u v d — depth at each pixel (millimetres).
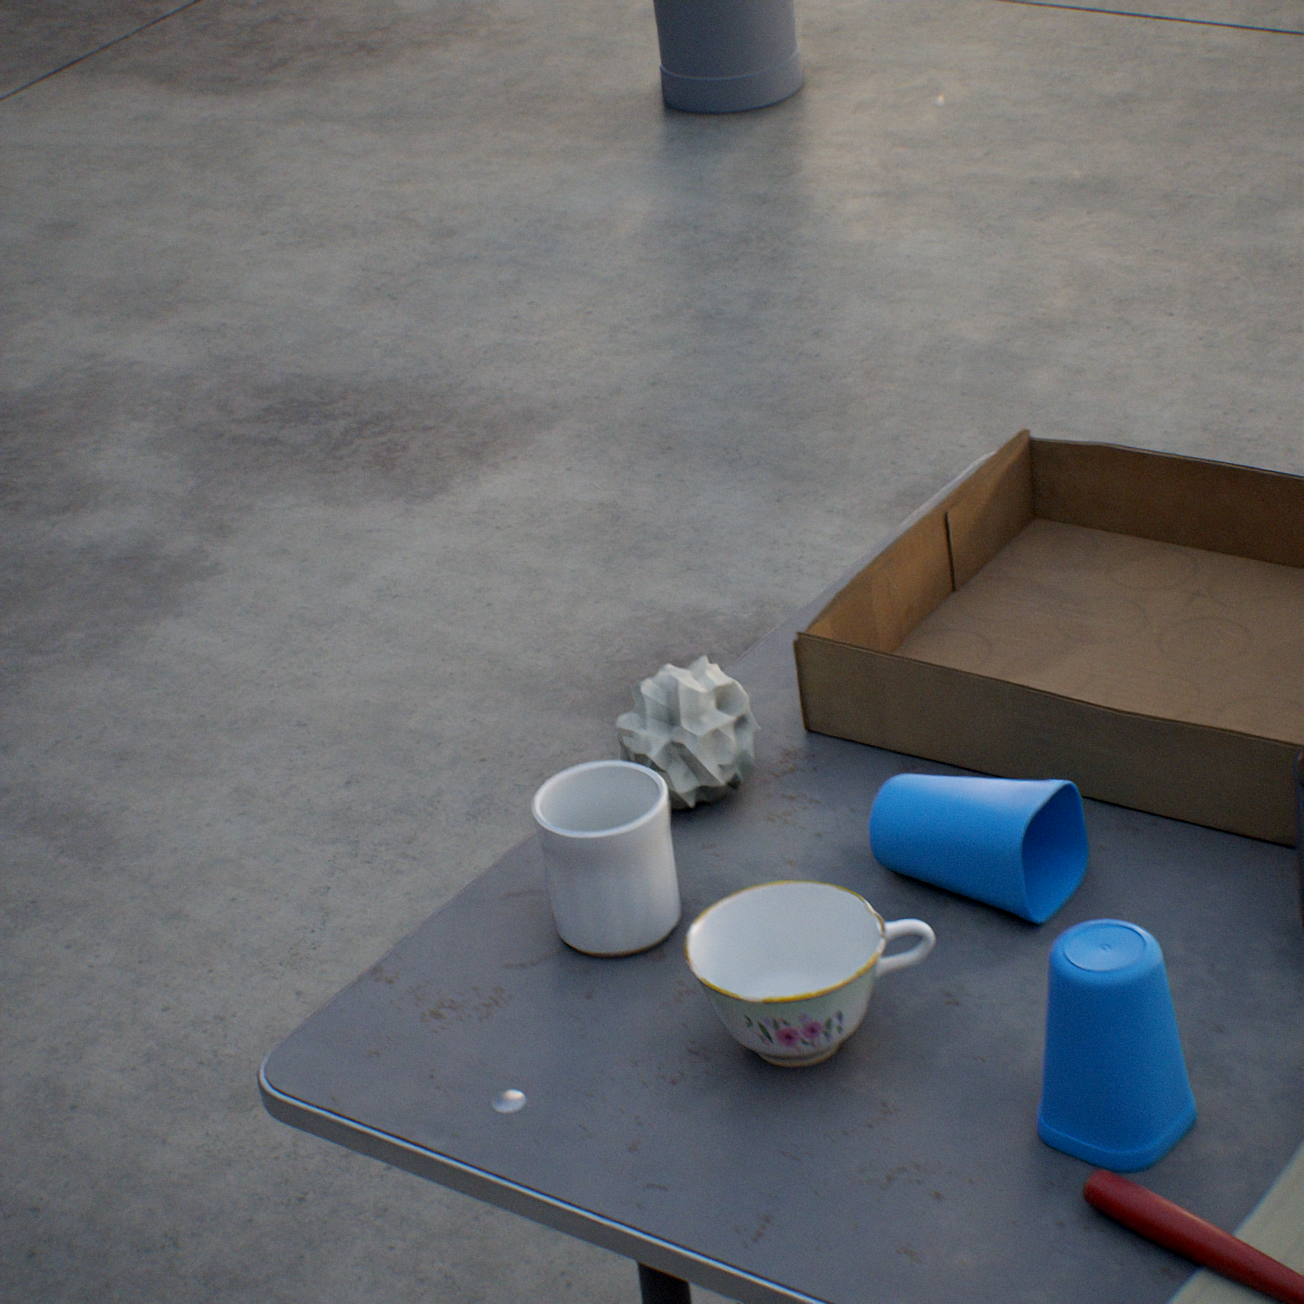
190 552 3778
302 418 4054
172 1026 2971
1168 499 1971
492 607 3575
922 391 3901
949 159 4514
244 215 4664
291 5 5452
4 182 4900
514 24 5228
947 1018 1611
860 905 1603
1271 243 4141
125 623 3649
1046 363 3924
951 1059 1583
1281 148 4401
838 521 3645
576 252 4397
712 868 1751
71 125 5080
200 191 4767
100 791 3343
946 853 1672
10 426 4142
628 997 1660
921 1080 1572
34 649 3623
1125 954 1471
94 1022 2992
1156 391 3824
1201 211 4254
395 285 4377
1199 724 1697
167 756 3387
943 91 4739
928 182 4453
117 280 4514
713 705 1780
